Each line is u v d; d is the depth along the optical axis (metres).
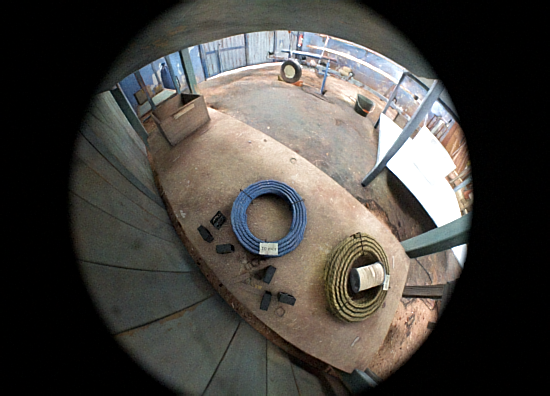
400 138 0.365
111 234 0.135
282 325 0.263
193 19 0.057
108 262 0.095
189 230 0.379
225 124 0.650
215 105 1.194
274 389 0.115
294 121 1.018
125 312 0.071
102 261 0.082
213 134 0.607
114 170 0.238
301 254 0.362
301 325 0.262
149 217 0.363
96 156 0.149
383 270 0.246
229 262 0.344
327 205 0.437
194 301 0.268
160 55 0.187
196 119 0.602
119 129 0.377
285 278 0.329
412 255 0.305
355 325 0.241
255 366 0.174
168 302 0.180
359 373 0.127
